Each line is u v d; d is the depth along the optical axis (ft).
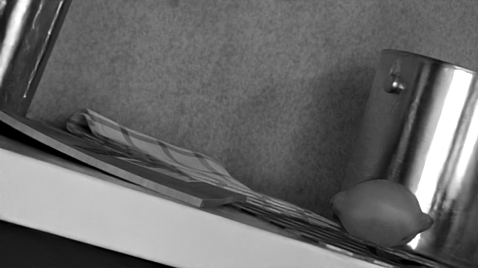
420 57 3.425
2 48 2.841
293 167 3.905
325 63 3.905
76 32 3.406
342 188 3.599
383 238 2.894
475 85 3.367
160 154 3.332
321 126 3.939
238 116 3.755
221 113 3.719
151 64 3.555
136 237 1.892
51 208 1.803
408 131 3.411
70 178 1.812
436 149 3.375
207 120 3.695
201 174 2.892
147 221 1.898
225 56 3.691
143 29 3.521
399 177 3.403
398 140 3.424
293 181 3.915
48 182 1.793
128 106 3.537
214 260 1.981
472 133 3.370
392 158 3.425
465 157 3.371
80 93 3.445
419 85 3.415
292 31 3.812
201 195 2.144
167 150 3.396
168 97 3.606
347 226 2.932
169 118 3.620
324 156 3.967
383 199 2.880
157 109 3.592
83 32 3.418
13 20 2.839
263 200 2.922
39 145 2.171
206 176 2.883
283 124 3.854
